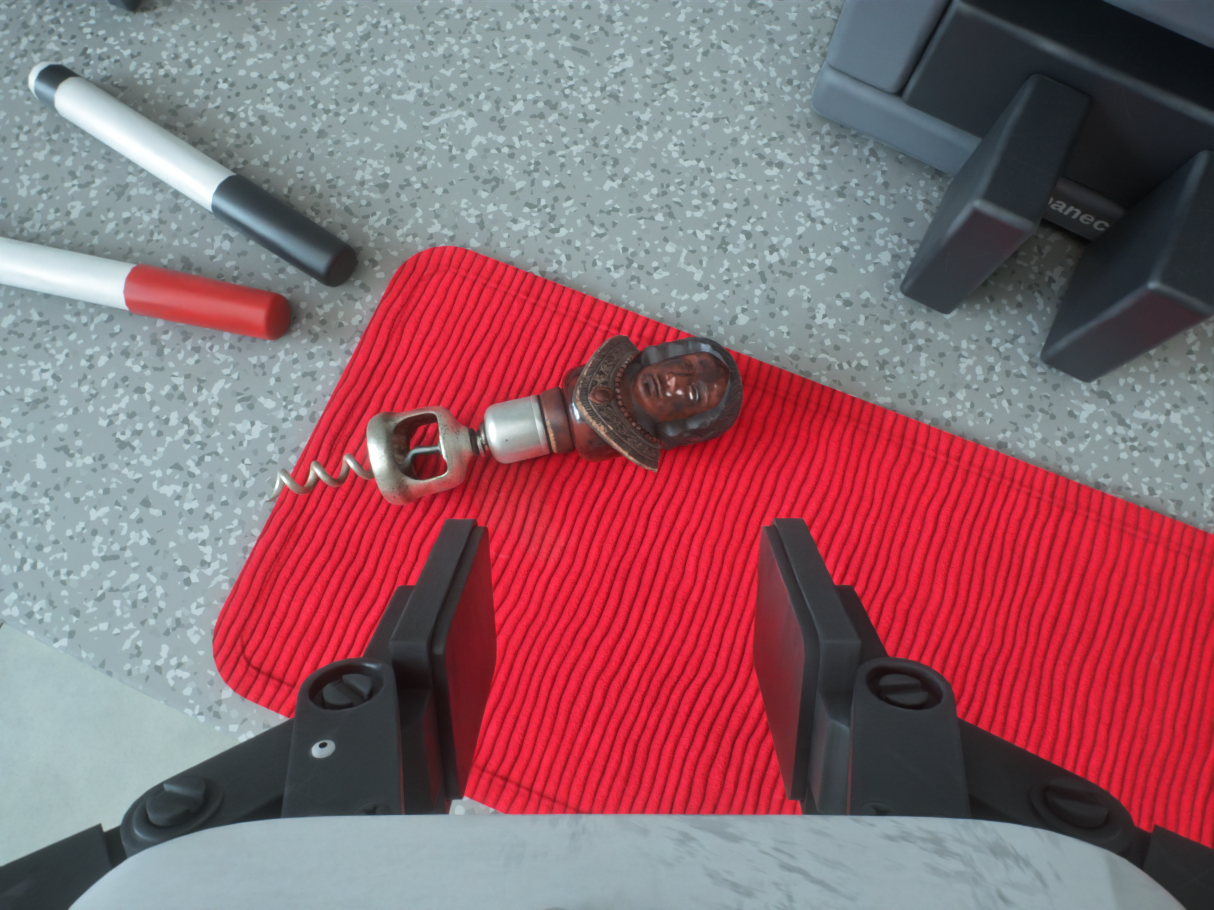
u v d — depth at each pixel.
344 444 0.263
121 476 0.263
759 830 0.071
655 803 0.238
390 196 0.289
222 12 0.307
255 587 0.251
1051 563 0.256
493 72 0.301
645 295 0.281
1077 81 0.225
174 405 0.269
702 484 0.261
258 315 0.260
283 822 0.073
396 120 0.296
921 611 0.252
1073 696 0.246
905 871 0.066
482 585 0.137
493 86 0.300
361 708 0.097
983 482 0.262
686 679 0.246
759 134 0.296
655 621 0.250
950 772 0.087
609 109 0.298
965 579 0.255
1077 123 0.223
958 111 0.255
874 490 0.261
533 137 0.295
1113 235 0.256
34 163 0.290
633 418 0.240
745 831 0.071
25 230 0.284
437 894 0.064
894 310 0.280
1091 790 0.088
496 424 0.239
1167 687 0.247
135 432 0.267
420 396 0.267
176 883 0.066
